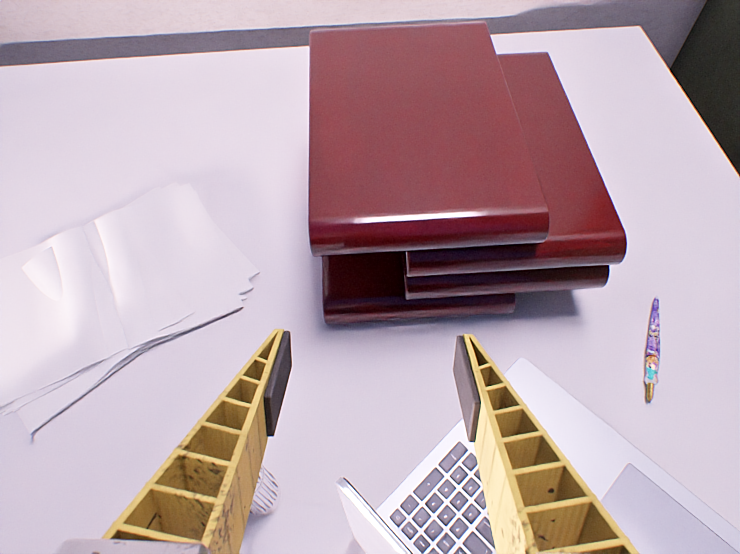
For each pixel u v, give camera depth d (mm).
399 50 594
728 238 662
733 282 625
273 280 638
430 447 522
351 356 579
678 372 562
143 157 763
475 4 947
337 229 454
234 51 907
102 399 556
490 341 587
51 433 536
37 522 489
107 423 541
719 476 501
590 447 509
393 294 571
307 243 669
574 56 882
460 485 491
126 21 935
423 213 458
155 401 554
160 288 618
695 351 575
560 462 108
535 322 599
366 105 540
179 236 667
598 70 860
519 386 545
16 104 837
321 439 528
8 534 483
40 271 636
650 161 740
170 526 103
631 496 483
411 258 494
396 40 605
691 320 597
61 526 487
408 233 456
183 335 597
